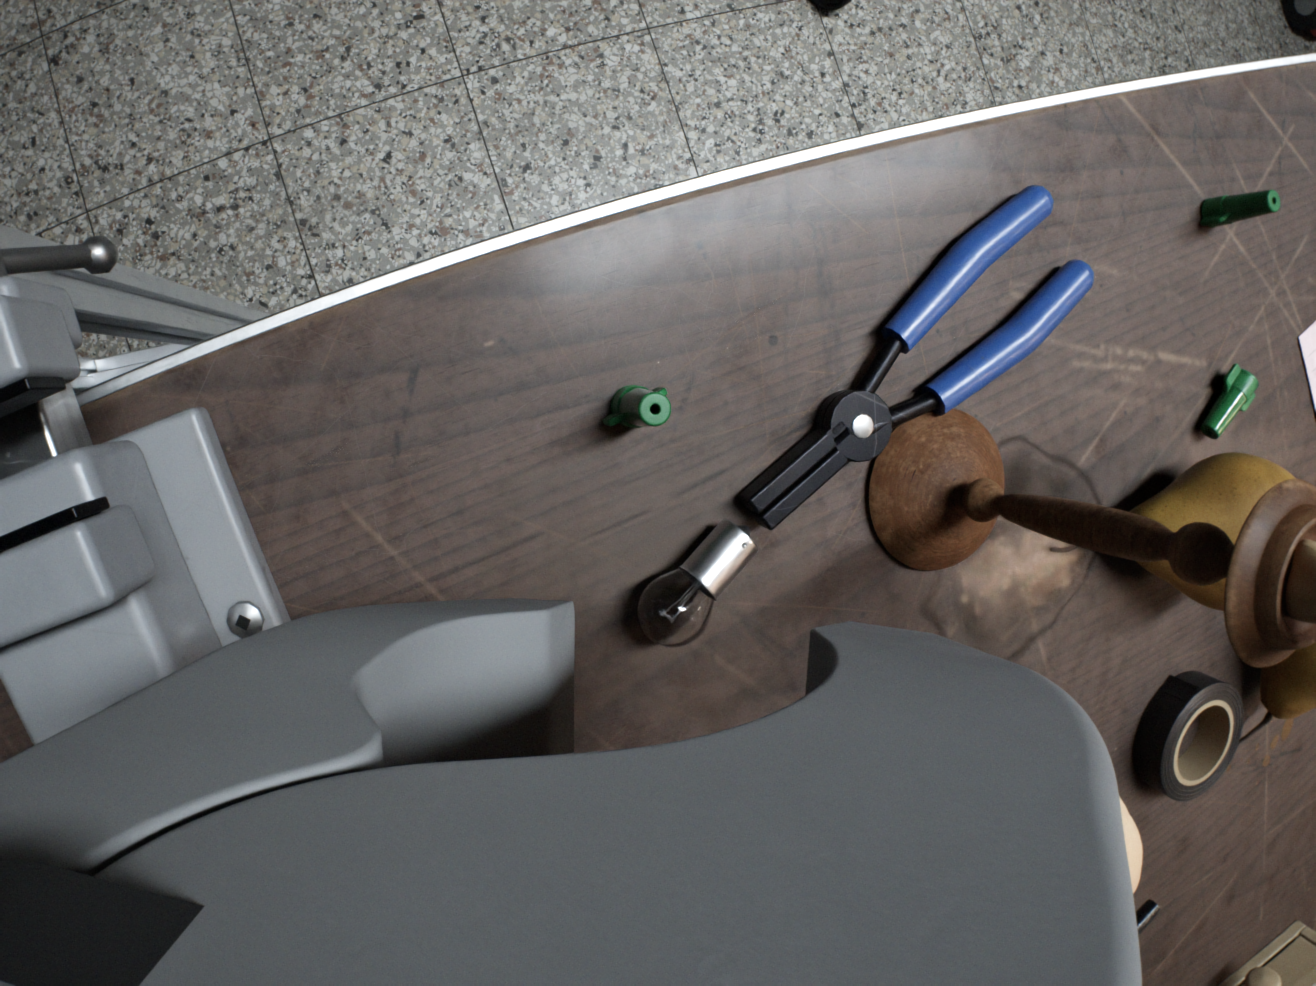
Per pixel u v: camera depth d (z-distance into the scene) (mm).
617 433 238
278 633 72
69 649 168
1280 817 336
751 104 1109
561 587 241
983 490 229
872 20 1127
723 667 255
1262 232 282
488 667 90
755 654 256
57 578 140
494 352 228
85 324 435
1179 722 281
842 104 1135
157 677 173
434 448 228
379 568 229
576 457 236
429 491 229
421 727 77
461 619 85
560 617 112
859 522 257
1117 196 263
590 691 247
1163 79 263
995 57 1176
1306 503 124
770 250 240
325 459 222
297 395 219
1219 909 335
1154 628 293
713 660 254
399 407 225
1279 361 292
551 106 1056
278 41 970
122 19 919
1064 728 51
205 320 608
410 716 74
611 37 1058
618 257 231
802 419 249
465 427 229
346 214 1023
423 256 1050
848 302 247
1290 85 278
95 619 168
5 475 167
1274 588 119
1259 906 345
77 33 908
